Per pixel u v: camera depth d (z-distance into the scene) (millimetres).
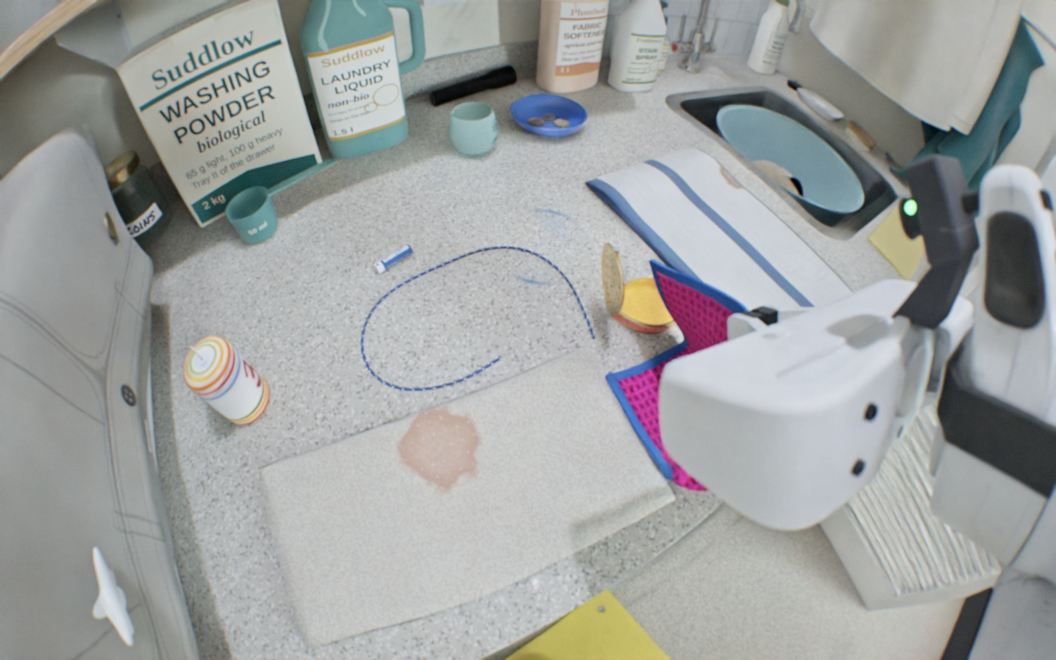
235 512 273
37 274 141
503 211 457
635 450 302
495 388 335
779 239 442
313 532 262
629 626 904
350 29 371
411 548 261
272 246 429
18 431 97
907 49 400
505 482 290
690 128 584
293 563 247
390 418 325
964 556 473
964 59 289
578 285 401
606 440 307
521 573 253
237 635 217
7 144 241
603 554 269
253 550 258
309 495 277
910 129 566
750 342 152
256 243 429
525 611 247
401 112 497
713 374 128
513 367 352
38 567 75
